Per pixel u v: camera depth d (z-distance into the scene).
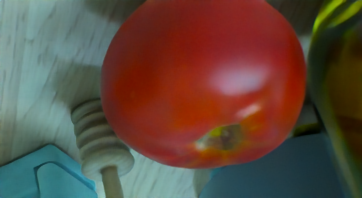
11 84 0.358
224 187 0.394
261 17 0.299
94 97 0.374
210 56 0.289
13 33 0.334
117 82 0.303
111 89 0.306
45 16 0.329
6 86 0.359
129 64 0.299
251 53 0.293
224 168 0.396
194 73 0.289
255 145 0.310
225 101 0.292
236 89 0.292
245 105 0.295
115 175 0.365
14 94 0.364
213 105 0.292
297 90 0.304
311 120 0.389
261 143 0.310
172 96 0.291
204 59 0.289
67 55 0.349
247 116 0.300
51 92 0.367
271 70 0.296
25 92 0.364
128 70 0.299
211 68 0.289
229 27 0.293
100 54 0.352
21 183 0.393
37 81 0.359
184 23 0.292
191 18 0.293
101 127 0.367
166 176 0.435
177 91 0.290
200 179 0.411
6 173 0.399
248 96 0.294
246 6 0.299
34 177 0.391
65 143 0.398
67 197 0.385
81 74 0.360
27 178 0.393
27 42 0.339
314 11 0.352
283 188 0.376
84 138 0.370
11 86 0.359
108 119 0.315
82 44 0.345
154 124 0.297
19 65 0.349
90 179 0.374
